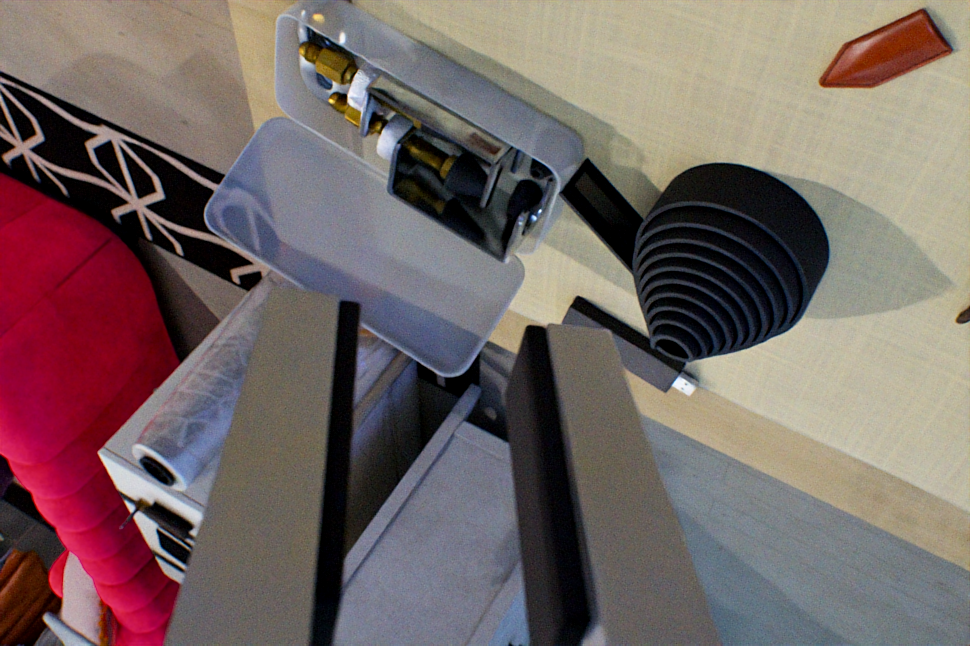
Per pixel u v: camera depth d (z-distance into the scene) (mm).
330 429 80
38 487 3039
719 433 640
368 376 2608
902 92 413
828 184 464
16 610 6094
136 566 3644
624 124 502
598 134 516
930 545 608
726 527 2461
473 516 2392
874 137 434
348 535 2773
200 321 3237
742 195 468
